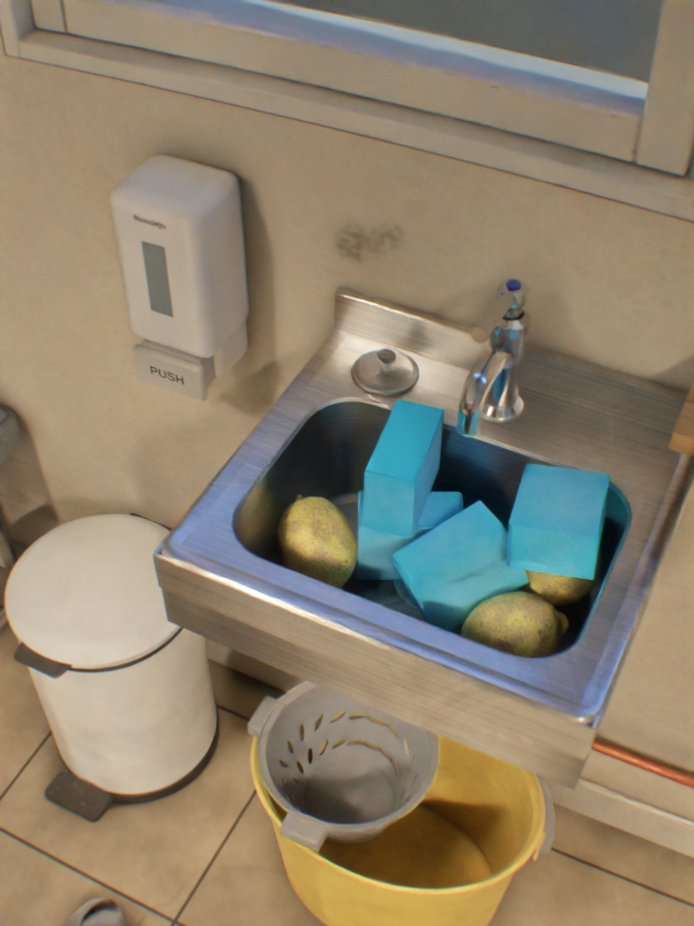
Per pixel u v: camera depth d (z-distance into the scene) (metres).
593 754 1.501
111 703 1.415
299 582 0.939
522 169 0.971
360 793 1.448
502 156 0.971
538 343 1.090
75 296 1.360
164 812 1.591
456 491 1.119
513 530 0.962
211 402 1.375
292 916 1.483
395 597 1.083
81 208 1.253
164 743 1.520
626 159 0.946
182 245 1.085
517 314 1.006
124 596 1.386
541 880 1.523
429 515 1.054
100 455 1.562
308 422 1.089
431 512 1.057
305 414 1.086
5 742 1.666
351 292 1.147
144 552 1.440
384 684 0.933
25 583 1.410
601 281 1.010
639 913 1.486
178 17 1.055
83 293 1.349
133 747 1.496
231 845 1.557
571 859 1.546
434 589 1.004
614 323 1.034
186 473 1.496
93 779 1.571
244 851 1.551
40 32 1.142
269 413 1.084
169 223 1.073
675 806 1.497
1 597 1.865
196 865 1.534
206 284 1.119
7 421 1.556
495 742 0.916
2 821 1.572
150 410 1.441
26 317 1.432
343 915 1.397
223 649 1.743
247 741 1.679
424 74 0.980
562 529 0.954
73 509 1.692
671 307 0.994
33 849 1.543
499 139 0.979
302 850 1.315
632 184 0.932
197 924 1.472
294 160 1.076
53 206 1.272
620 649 0.891
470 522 1.017
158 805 1.599
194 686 1.511
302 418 1.082
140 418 1.463
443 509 1.060
